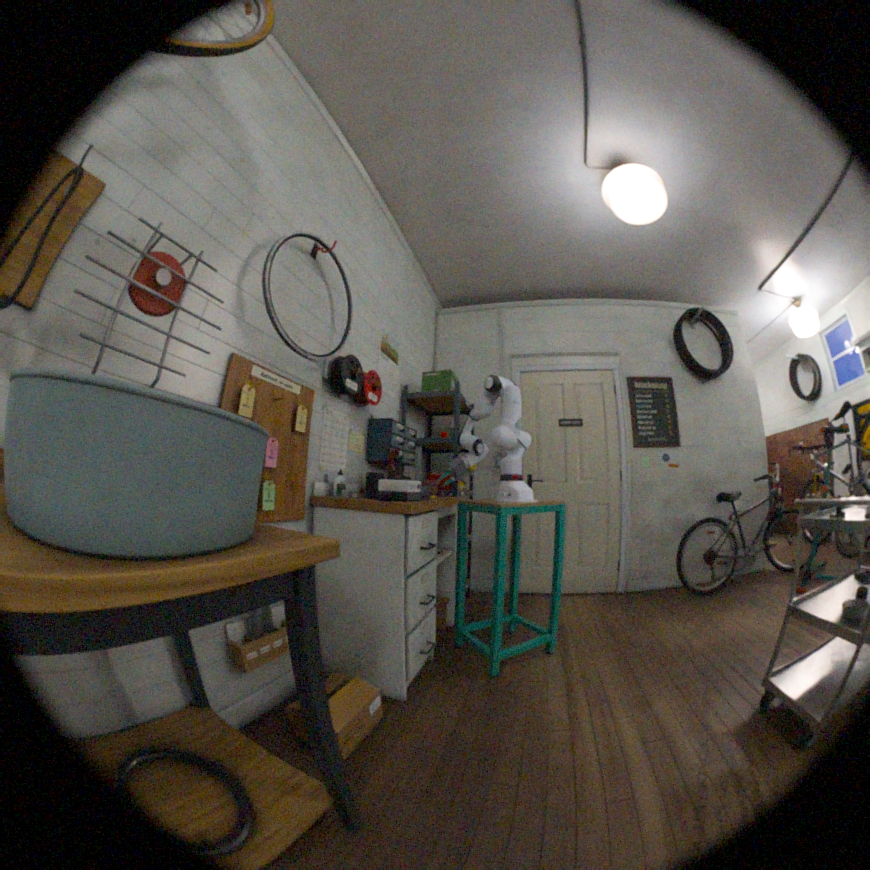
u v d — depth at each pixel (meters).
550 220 1.802
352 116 0.949
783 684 0.314
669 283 2.223
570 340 2.600
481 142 1.193
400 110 0.952
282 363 1.024
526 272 2.467
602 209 1.591
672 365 2.300
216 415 0.238
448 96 0.869
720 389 2.126
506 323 2.791
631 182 1.019
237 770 0.247
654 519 2.149
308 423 1.162
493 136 1.141
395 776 0.496
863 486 0.660
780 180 0.571
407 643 0.996
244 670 0.610
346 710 0.665
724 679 0.651
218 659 0.583
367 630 1.021
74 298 0.229
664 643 1.161
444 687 1.050
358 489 1.529
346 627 1.045
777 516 1.574
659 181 0.978
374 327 1.742
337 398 1.395
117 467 0.139
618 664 1.086
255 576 0.259
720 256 1.628
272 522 0.955
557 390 2.564
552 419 2.535
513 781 0.475
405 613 1.021
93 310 0.297
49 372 0.077
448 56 0.598
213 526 0.238
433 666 1.232
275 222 0.861
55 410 0.086
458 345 2.879
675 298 2.425
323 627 1.071
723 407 2.095
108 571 0.106
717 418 2.103
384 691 0.954
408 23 0.362
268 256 0.793
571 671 1.111
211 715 0.397
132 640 0.118
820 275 1.055
